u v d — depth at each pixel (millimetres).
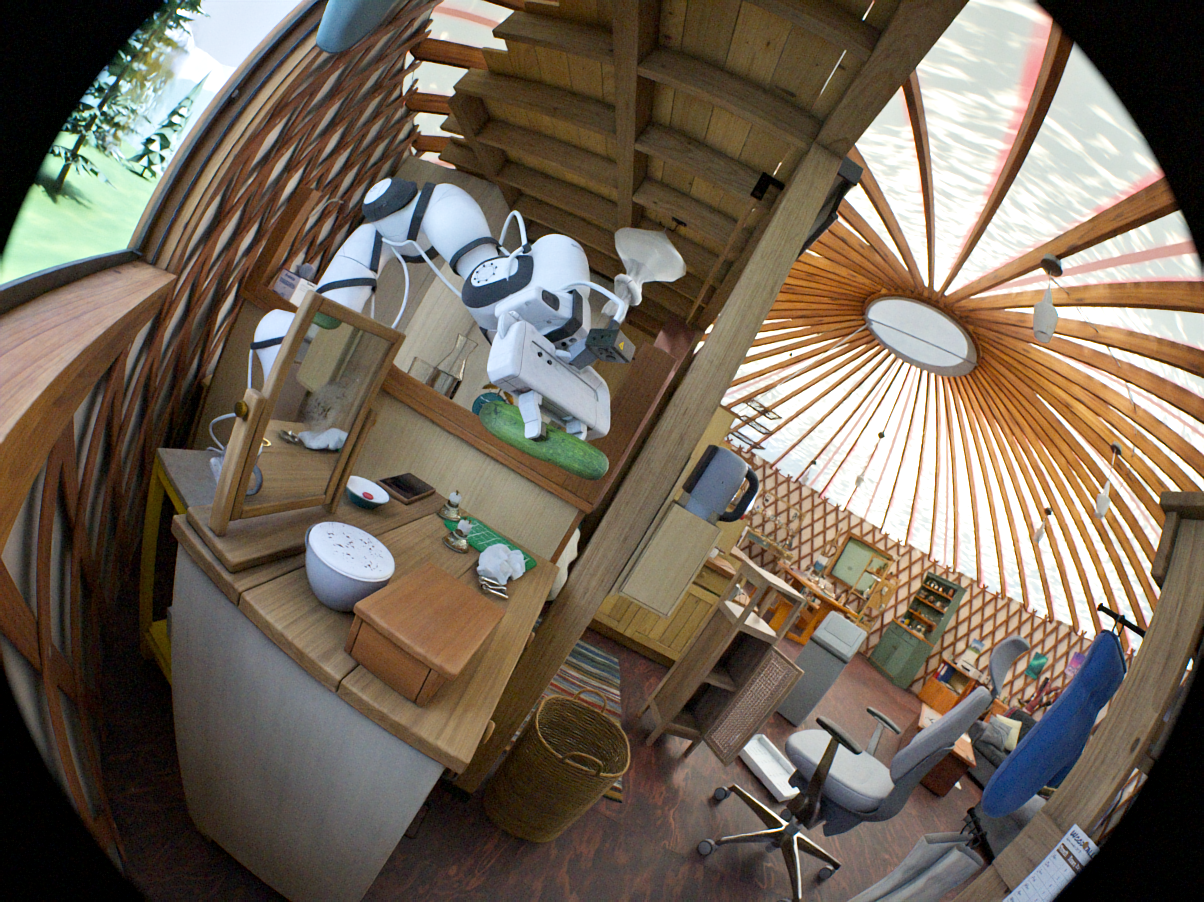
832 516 8197
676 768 1657
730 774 1759
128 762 372
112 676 505
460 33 1190
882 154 1421
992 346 2932
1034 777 232
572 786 928
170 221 396
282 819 345
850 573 7685
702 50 852
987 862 1169
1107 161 389
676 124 1264
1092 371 1622
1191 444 750
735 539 2983
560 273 537
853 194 2054
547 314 494
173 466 598
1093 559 2588
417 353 2586
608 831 1130
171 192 378
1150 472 1343
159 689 617
